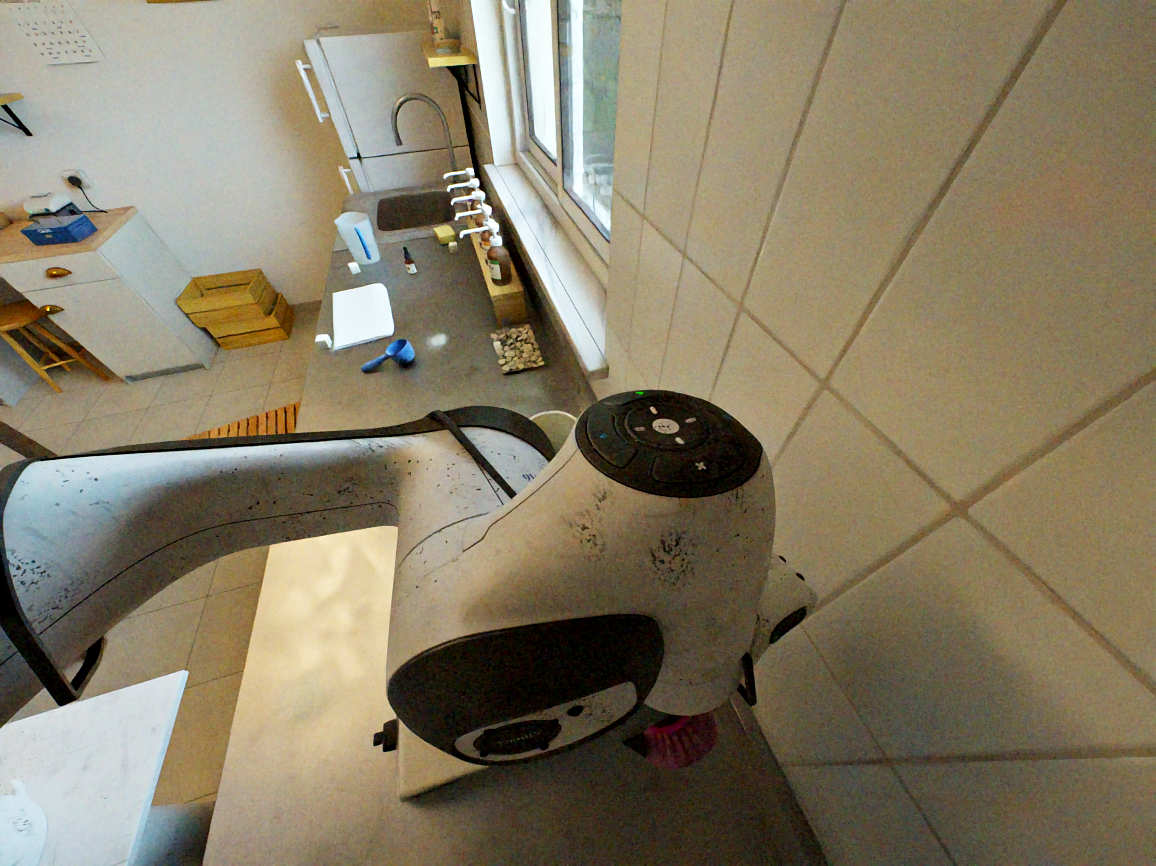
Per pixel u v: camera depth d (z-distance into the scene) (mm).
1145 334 134
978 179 166
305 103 2150
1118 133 130
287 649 625
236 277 2599
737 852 468
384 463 219
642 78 392
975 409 186
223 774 528
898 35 181
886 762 293
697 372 422
